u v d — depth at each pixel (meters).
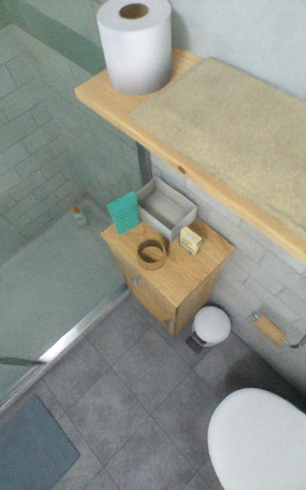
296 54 0.384
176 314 0.936
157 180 0.888
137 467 1.286
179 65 0.492
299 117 0.389
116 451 1.319
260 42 0.409
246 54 0.437
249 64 0.444
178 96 0.426
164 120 0.408
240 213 0.366
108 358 1.502
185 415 1.361
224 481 0.887
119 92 0.473
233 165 0.363
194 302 1.070
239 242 0.828
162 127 0.406
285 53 0.394
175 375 1.441
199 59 0.495
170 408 1.379
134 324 1.570
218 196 0.378
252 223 0.361
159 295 0.891
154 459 1.294
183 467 1.273
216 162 0.370
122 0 0.417
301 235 0.328
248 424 0.943
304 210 0.325
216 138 0.381
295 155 0.361
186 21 0.476
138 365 1.476
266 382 1.395
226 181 0.368
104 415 1.388
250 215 0.353
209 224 0.893
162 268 0.829
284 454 0.900
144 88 0.454
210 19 0.442
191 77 0.442
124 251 0.863
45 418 1.394
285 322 0.957
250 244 0.789
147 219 0.865
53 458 1.318
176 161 0.399
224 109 0.407
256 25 0.397
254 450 0.911
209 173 0.379
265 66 0.427
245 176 0.355
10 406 1.437
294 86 0.415
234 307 1.241
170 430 1.339
